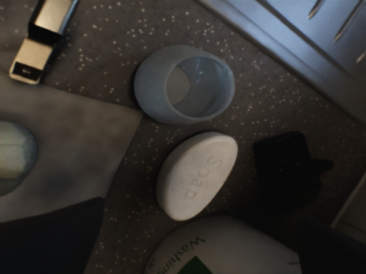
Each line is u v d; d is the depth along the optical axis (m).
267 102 0.308
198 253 0.254
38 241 0.068
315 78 0.321
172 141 0.277
